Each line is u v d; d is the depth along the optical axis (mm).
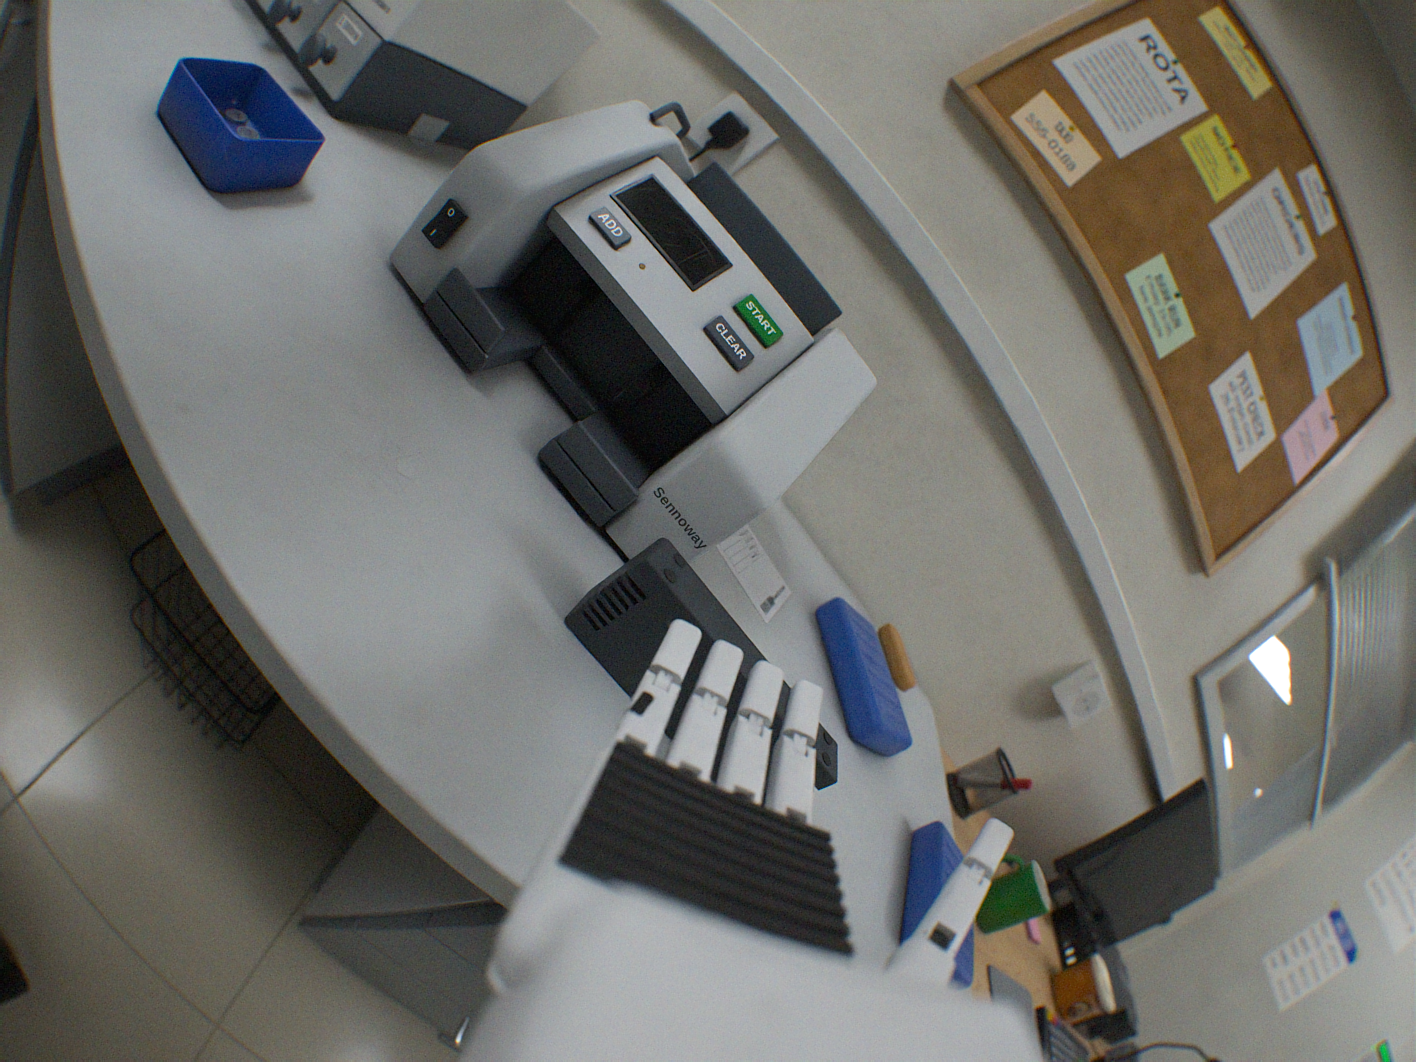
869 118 526
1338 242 371
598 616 275
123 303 125
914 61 481
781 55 509
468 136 499
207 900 412
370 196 320
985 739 841
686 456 325
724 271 357
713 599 285
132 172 131
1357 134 271
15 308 199
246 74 194
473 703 207
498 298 358
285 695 158
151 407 131
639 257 334
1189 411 559
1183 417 565
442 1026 492
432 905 300
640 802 131
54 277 236
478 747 196
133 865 343
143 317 134
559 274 374
